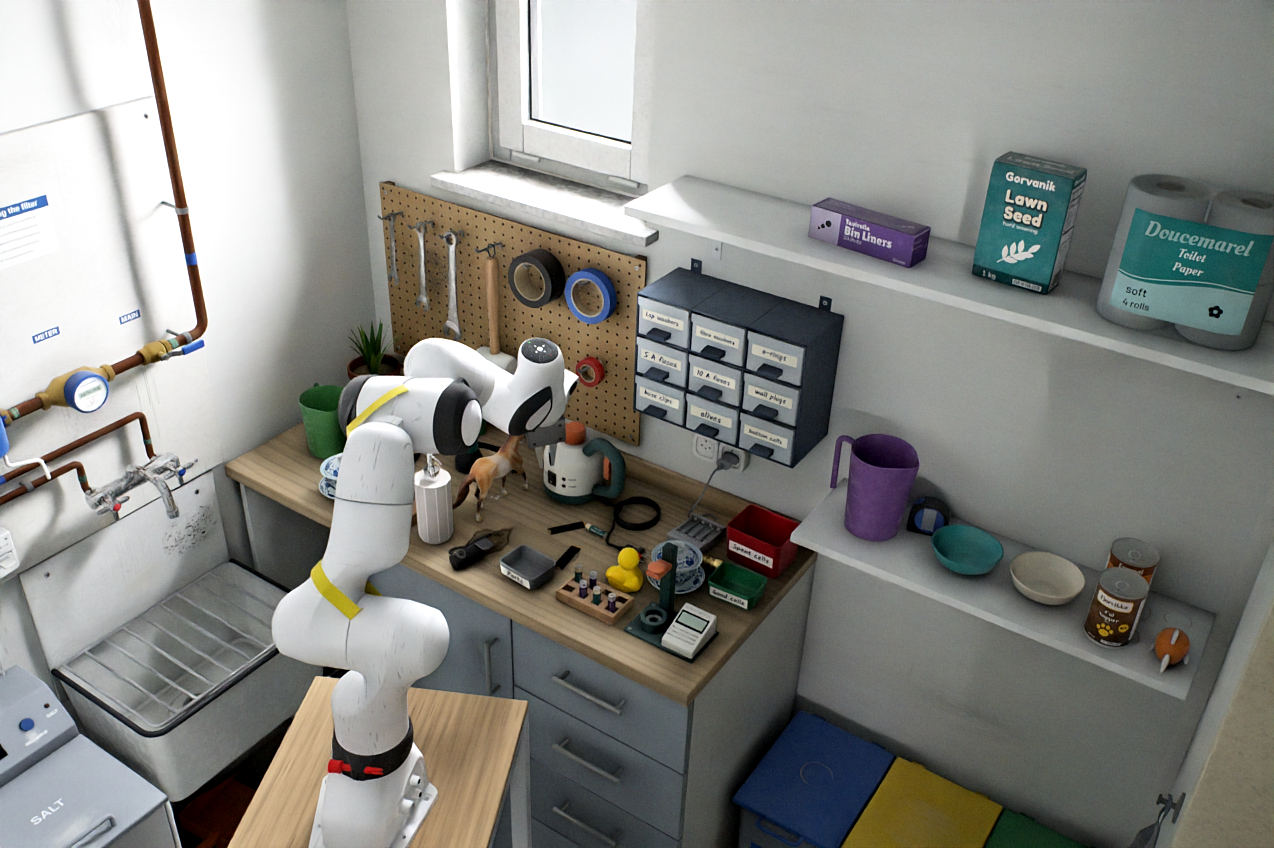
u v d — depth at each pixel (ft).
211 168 7.623
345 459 5.299
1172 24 5.278
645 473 8.362
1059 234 5.569
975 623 7.339
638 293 7.105
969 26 5.790
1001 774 7.749
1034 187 5.547
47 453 7.208
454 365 5.755
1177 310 5.294
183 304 7.711
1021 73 5.745
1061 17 5.531
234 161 7.759
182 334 7.550
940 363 6.689
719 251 7.205
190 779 7.740
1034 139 5.846
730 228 6.376
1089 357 6.171
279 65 7.817
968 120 5.995
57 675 7.718
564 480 8.013
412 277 8.853
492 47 8.056
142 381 7.633
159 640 8.460
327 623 5.266
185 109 7.317
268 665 7.970
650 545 7.765
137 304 7.411
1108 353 6.103
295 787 6.004
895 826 7.470
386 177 8.648
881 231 5.998
